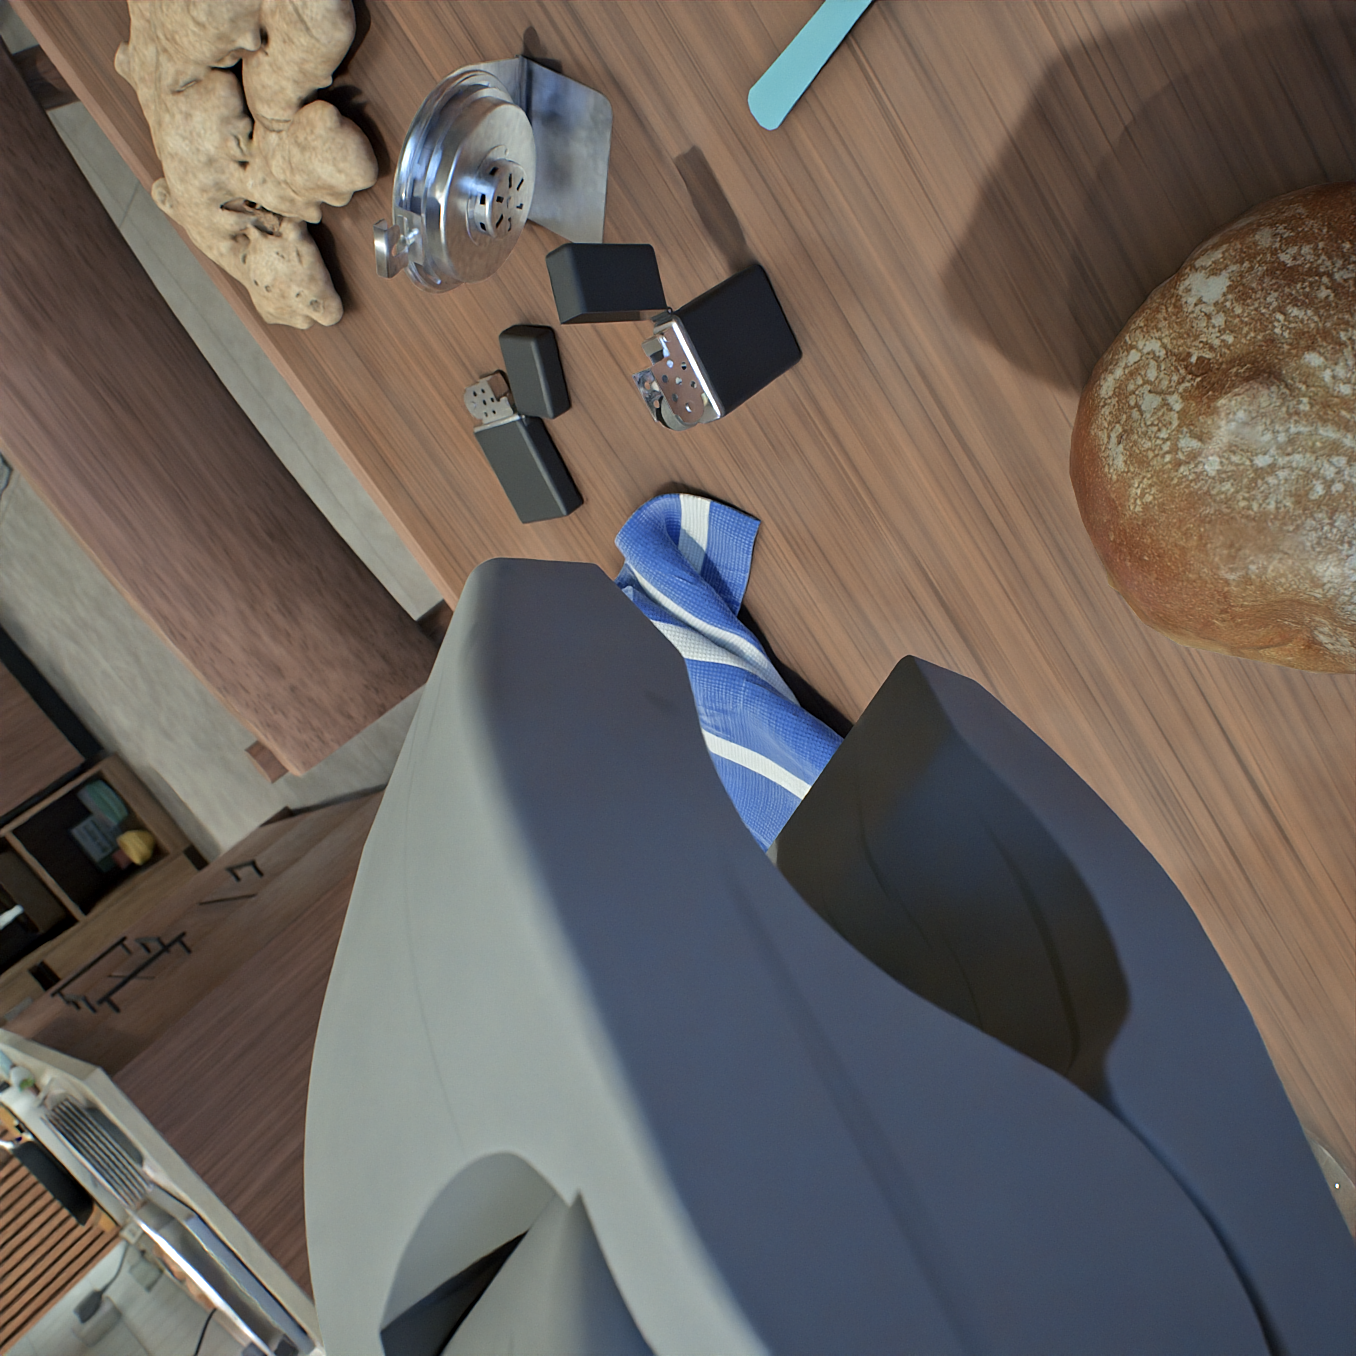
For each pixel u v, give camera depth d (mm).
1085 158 253
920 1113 91
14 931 4140
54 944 3717
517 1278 95
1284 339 203
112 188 1893
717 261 329
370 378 467
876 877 158
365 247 421
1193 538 222
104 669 3480
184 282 1926
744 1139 82
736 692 408
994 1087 96
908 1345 75
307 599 638
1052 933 129
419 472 485
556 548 457
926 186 279
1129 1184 94
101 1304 2389
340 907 1856
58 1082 1882
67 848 4294
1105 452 238
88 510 594
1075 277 270
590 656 126
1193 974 120
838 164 290
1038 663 343
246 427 639
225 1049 1711
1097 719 342
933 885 149
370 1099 122
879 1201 83
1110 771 350
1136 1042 108
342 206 415
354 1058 129
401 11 347
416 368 444
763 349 318
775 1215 78
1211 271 218
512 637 124
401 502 507
